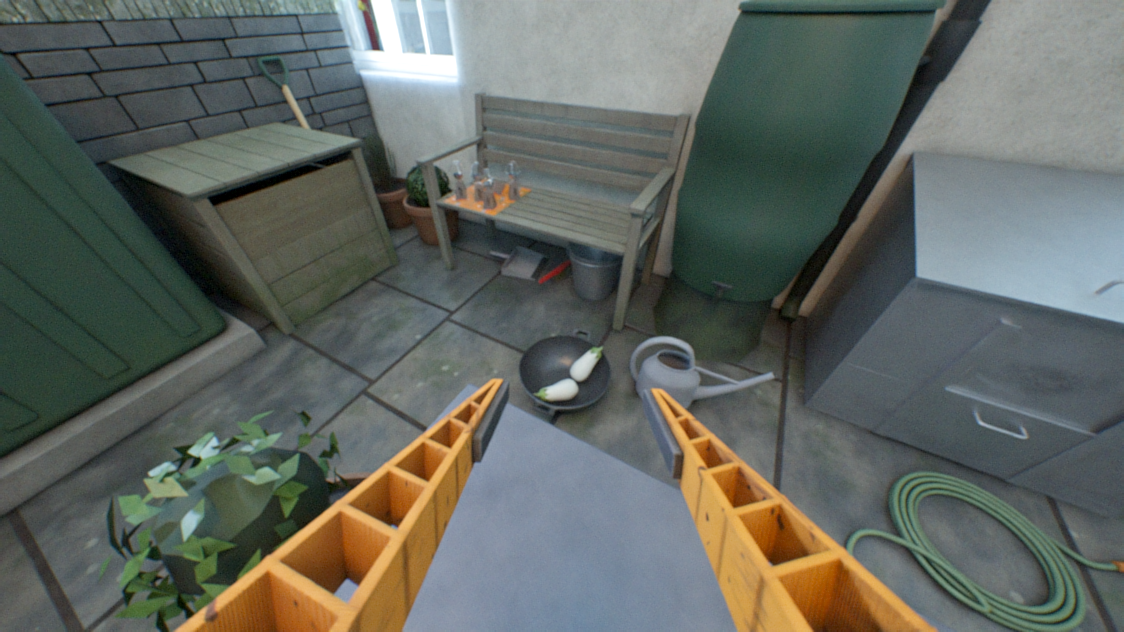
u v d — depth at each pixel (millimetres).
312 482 565
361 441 1258
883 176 1285
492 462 421
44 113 962
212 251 1513
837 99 850
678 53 1373
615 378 1455
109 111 1433
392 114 2297
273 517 494
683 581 333
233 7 1648
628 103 1564
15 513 1093
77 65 1332
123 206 1139
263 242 1474
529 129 1778
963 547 995
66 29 1291
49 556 1004
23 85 925
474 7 1653
